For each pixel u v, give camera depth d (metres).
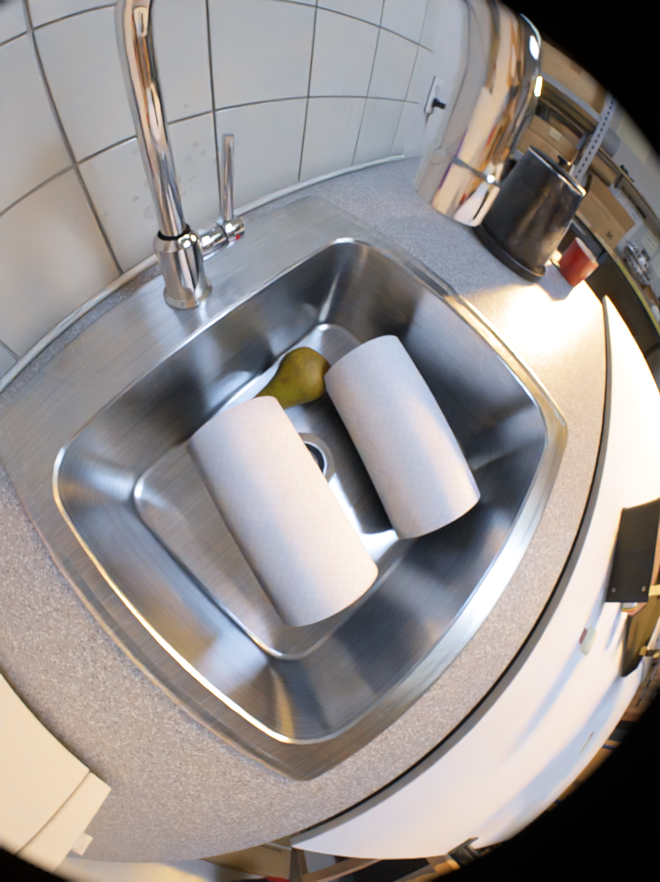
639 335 0.883
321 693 0.240
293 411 0.445
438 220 0.371
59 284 0.252
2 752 0.077
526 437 0.290
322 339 0.484
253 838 0.102
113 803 0.118
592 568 0.198
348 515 0.398
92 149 0.163
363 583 0.263
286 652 0.338
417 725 0.163
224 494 0.306
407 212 0.371
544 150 0.390
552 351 0.295
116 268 0.294
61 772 0.104
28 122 0.101
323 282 0.396
